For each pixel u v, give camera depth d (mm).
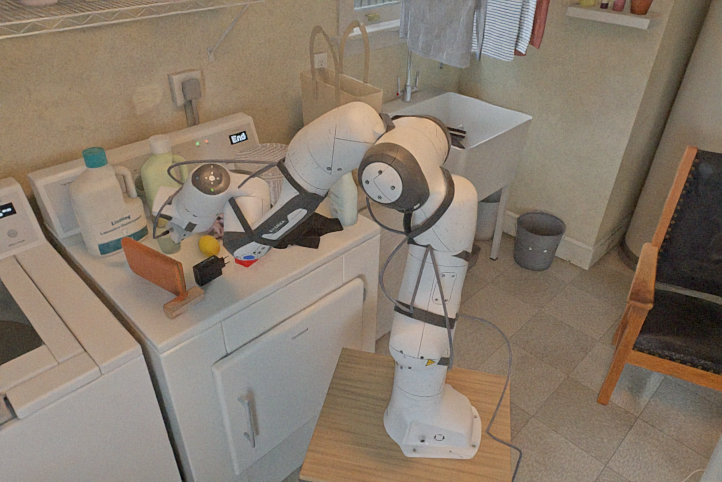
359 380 1317
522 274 2907
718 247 2062
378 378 1324
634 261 2968
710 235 2055
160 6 1692
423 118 896
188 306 1250
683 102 2516
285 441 1728
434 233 863
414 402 1102
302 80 1945
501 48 2446
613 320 2611
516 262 2988
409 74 2595
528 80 2776
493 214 3052
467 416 1152
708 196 2008
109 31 1615
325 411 1238
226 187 1005
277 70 2121
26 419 1048
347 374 1333
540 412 2145
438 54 2273
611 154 2616
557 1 2514
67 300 1293
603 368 2349
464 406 1165
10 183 1438
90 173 1341
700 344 1901
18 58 1476
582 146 2707
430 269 902
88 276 1421
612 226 3010
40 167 1636
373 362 1368
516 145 2526
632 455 1990
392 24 2461
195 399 1332
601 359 2393
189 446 1392
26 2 1316
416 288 894
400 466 1125
